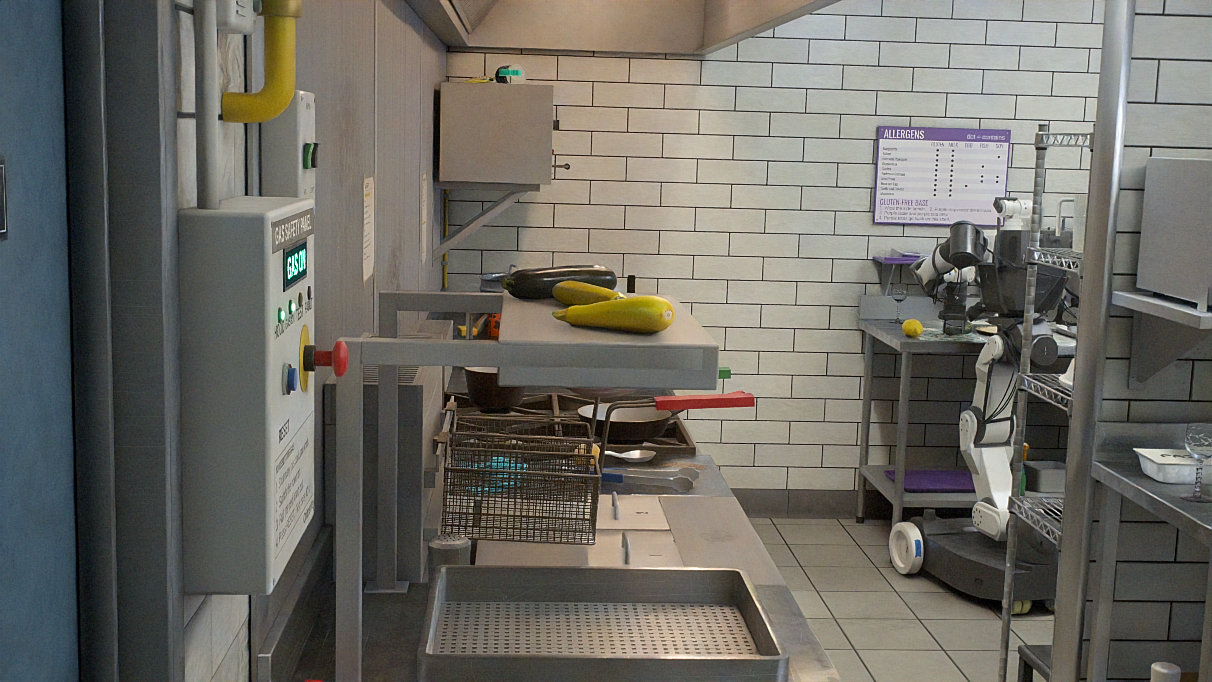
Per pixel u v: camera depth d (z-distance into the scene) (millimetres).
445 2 4071
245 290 1355
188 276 1350
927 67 6025
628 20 5884
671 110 5981
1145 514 3537
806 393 6201
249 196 1627
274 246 1375
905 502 5609
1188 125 3397
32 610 1201
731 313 6127
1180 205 3182
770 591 2409
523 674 1875
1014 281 5039
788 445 6231
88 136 1260
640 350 1779
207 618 1536
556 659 1875
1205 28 3365
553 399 3991
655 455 3401
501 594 2259
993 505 5257
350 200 2679
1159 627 3584
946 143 6060
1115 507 3441
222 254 1349
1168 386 3491
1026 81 6058
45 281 1216
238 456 1379
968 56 6027
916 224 6105
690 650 2072
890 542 5568
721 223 6066
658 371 1785
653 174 6016
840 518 6277
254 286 1355
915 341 5480
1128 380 3477
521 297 2194
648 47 5906
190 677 1461
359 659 1821
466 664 1868
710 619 2208
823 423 6226
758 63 5975
